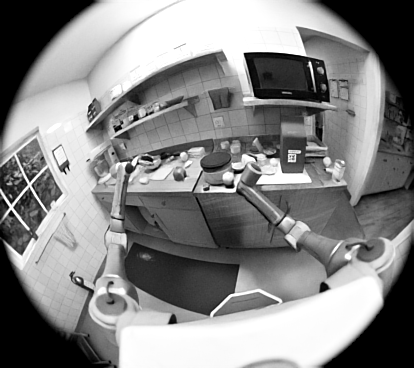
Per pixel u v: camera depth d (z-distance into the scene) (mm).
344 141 1120
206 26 485
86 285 716
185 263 1274
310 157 706
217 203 790
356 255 84
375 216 623
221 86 875
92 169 1330
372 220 636
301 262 913
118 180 491
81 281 678
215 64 750
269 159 807
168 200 930
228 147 1061
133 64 779
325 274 664
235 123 1057
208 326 71
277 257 1070
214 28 495
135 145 1441
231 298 701
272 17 272
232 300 685
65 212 849
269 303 577
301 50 419
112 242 375
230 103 955
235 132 1109
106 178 1312
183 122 1154
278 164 741
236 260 1189
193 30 526
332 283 79
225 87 828
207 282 1056
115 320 73
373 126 394
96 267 1106
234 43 578
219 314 605
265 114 934
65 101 637
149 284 1084
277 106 856
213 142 1217
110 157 1412
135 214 1527
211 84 879
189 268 1217
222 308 645
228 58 692
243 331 55
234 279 1024
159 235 1519
